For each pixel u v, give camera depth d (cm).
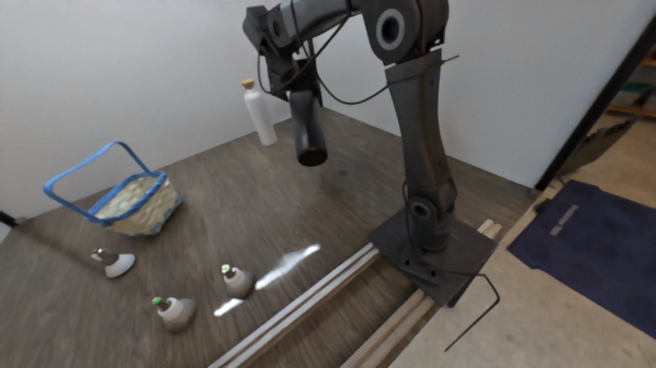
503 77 49.5
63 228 68.4
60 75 64.0
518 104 49.6
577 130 42.5
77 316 45.4
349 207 59.1
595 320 95.6
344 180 68.4
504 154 57.2
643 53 32.8
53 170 72.7
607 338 90.6
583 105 41.6
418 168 32.5
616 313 96.2
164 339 39.7
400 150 77.3
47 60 61.4
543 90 45.1
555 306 101.4
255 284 45.6
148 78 75.4
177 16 72.2
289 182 71.4
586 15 36.4
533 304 103.2
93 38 64.3
